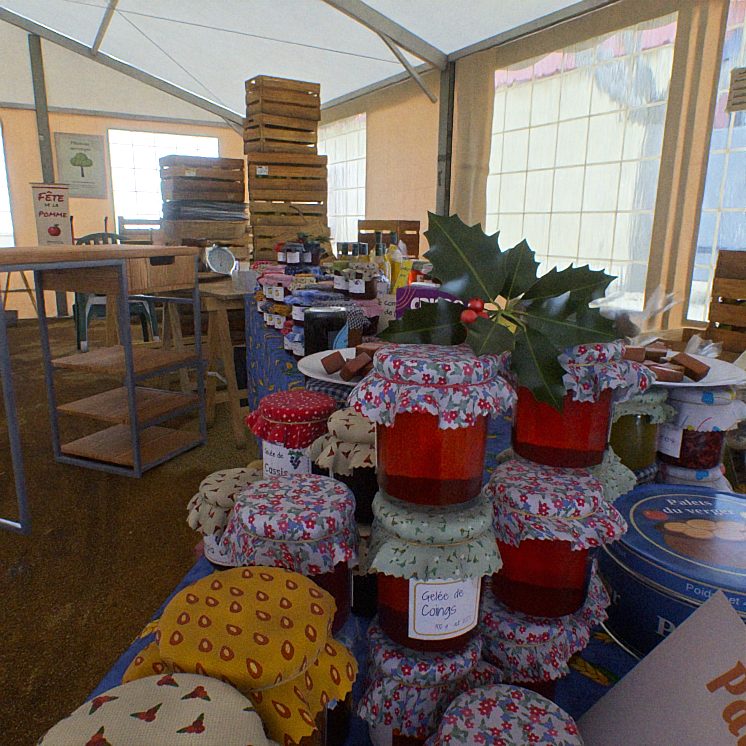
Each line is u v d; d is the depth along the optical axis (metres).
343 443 0.491
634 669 0.382
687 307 3.029
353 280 1.438
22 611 1.752
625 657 0.485
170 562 2.016
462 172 4.432
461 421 0.321
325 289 1.609
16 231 6.763
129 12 5.046
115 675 0.457
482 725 0.306
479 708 0.317
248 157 4.580
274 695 0.228
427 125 4.799
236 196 5.131
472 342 0.336
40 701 1.425
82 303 4.798
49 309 7.082
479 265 0.366
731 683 0.314
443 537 0.329
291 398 0.563
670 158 3.033
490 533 0.352
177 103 7.282
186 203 3.998
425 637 0.346
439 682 0.347
